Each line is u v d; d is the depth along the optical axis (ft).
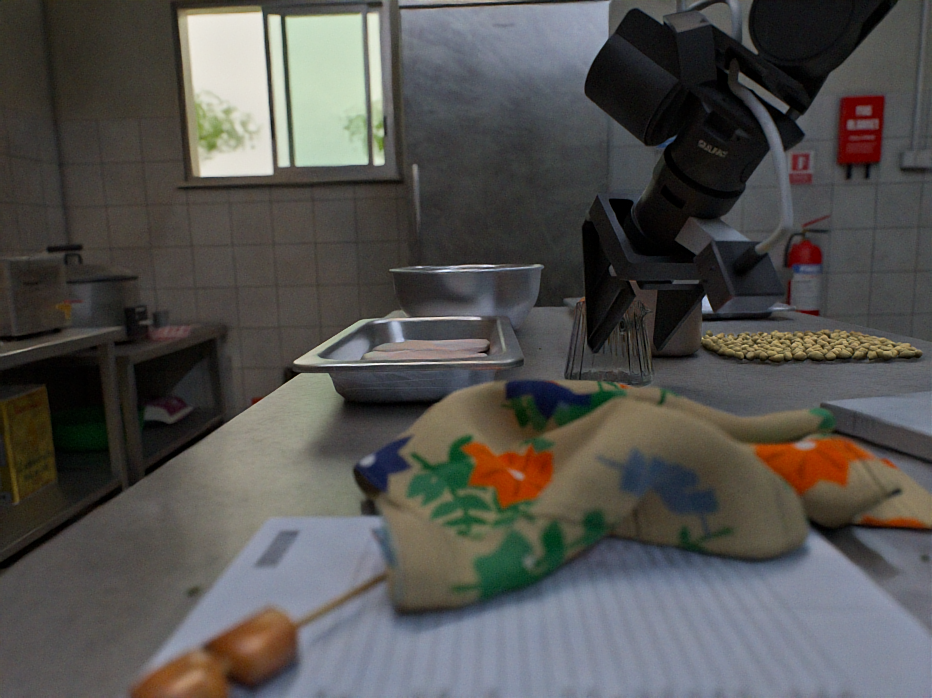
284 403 1.824
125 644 0.718
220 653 0.636
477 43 7.682
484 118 7.807
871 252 10.409
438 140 7.867
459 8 7.633
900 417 1.316
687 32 1.383
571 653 0.676
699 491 0.869
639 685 0.624
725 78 1.459
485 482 1.008
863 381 1.908
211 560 0.908
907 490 1.060
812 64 1.340
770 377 1.996
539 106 7.762
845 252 10.425
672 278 1.642
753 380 1.960
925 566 0.841
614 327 1.755
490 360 1.645
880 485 0.884
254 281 10.870
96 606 0.797
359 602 0.783
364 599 0.790
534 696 0.613
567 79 7.704
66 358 8.061
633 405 0.894
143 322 8.817
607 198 1.676
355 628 0.730
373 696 0.619
